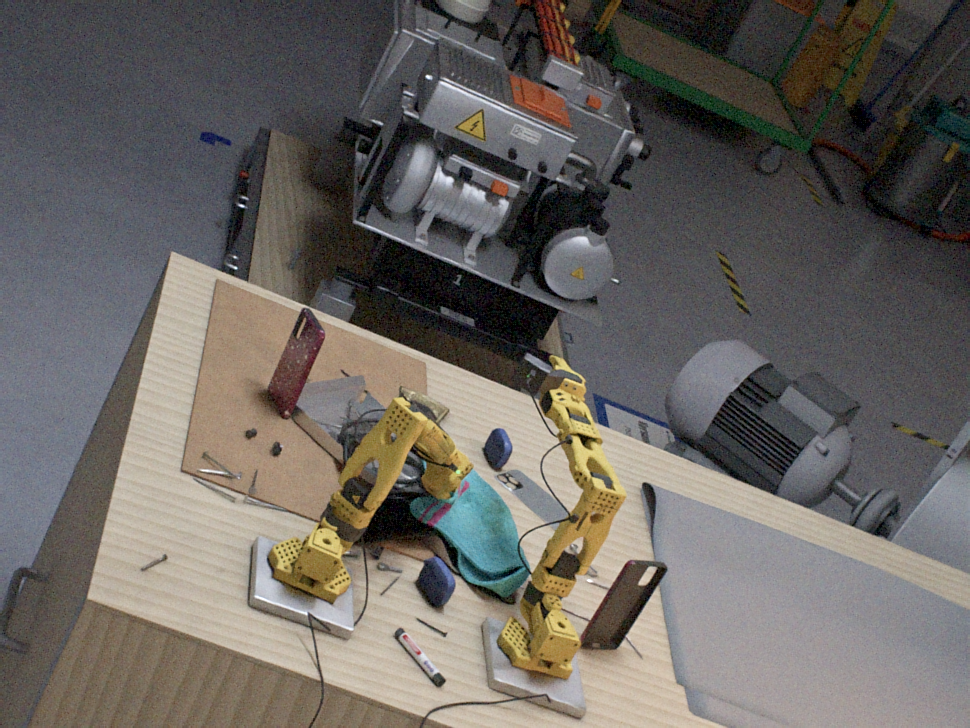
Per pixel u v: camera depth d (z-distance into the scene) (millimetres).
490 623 2481
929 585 3282
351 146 5408
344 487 2379
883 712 2806
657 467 3178
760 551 3014
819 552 3073
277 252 4937
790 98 9859
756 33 8994
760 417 4703
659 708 2529
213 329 2854
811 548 3071
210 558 2343
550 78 4594
